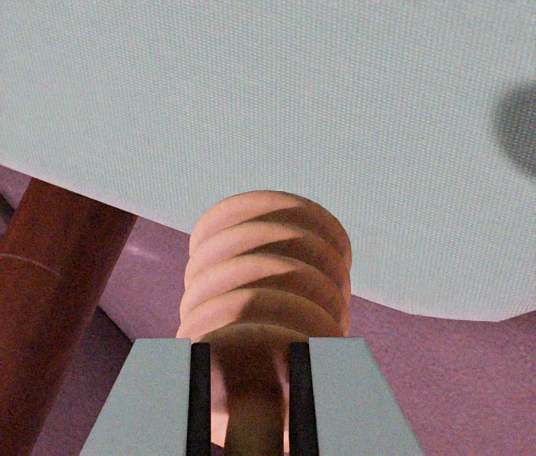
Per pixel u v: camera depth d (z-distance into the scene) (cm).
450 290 24.6
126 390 13.9
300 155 23.2
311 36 20.6
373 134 21.9
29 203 38.8
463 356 82.8
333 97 21.6
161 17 21.8
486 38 19.2
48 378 38.0
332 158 22.9
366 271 25.2
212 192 25.2
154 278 93.3
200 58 22.2
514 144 20.7
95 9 22.3
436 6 19.1
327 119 22.1
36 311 37.6
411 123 21.3
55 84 24.5
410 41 19.9
